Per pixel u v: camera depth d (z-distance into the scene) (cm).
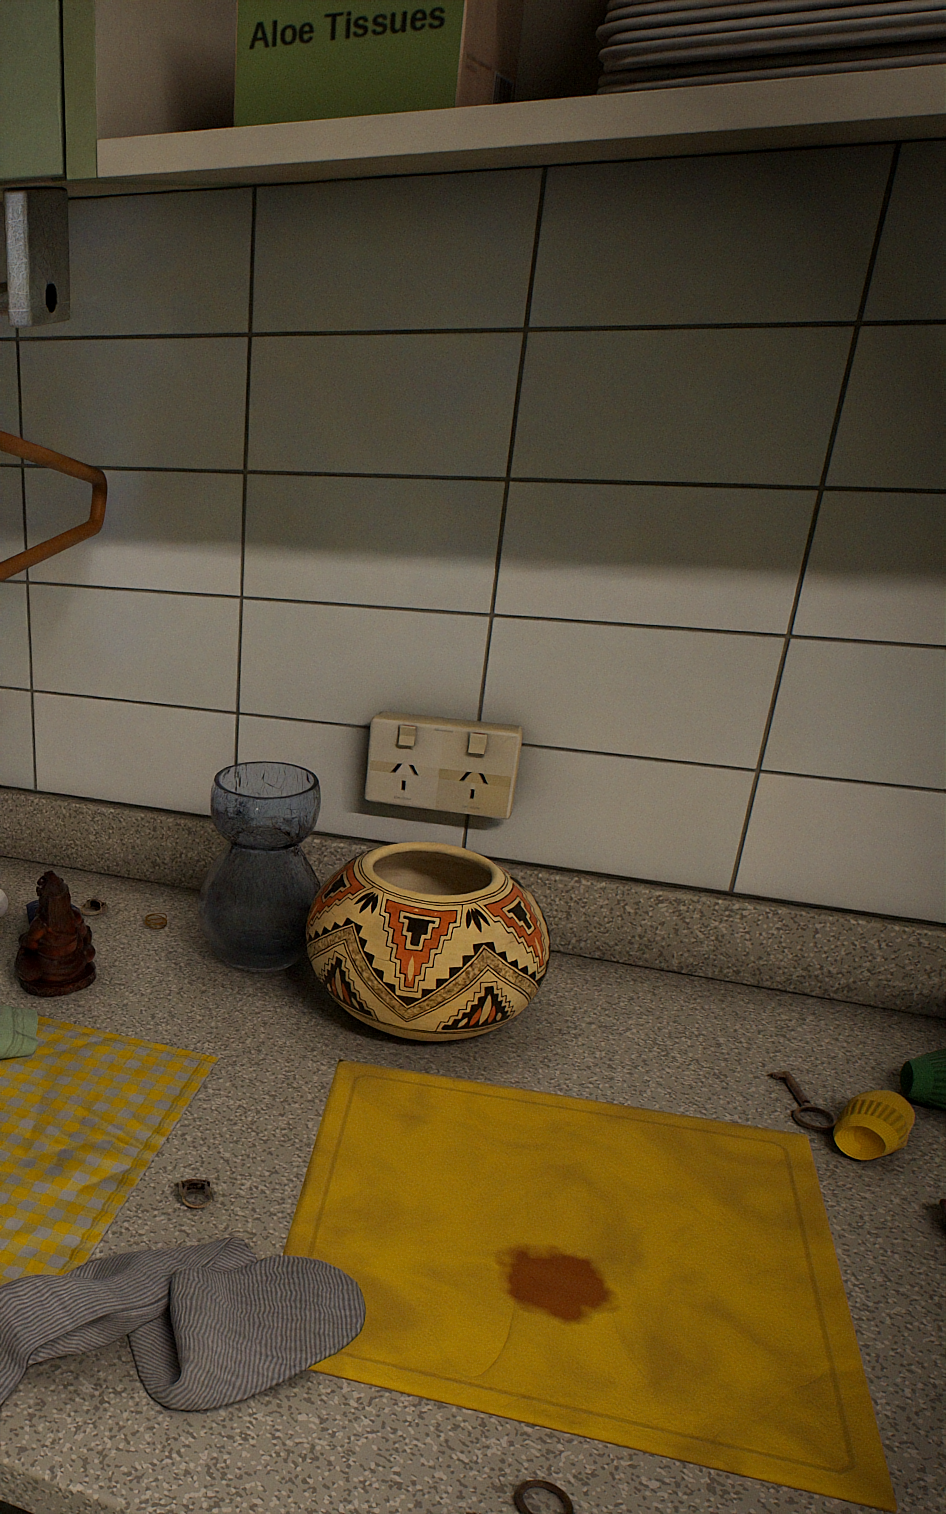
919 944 96.2
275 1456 66.0
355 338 97.4
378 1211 81.2
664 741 99.3
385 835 112.9
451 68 64.9
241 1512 63.2
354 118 63.3
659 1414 66.6
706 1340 70.7
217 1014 103.3
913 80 53.7
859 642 91.0
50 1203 83.9
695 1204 80.4
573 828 105.2
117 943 114.4
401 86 66.1
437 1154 85.9
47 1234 81.3
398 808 111.3
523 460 95.7
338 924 95.5
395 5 64.8
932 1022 97.4
